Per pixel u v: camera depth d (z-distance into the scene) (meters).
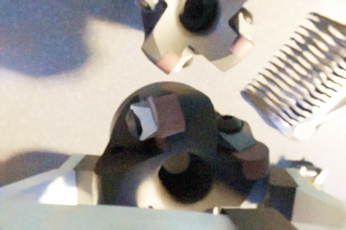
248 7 0.159
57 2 0.153
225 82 0.182
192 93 0.085
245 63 0.176
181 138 0.085
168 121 0.079
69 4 0.154
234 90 0.185
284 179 0.098
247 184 0.093
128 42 0.165
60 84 0.177
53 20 0.158
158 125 0.081
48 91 0.179
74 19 0.158
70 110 0.187
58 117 0.189
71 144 0.201
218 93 0.186
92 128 0.195
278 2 0.159
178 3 0.120
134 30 0.162
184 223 0.058
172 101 0.080
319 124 0.194
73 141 0.199
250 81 0.182
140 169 0.086
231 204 0.096
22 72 0.172
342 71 0.173
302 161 0.219
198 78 0.179
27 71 0.172
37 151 0.202
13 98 0.180
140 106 0.087
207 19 0.136
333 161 0.220
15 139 0.196
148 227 0.056
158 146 0.094
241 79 0.181
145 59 0.171
